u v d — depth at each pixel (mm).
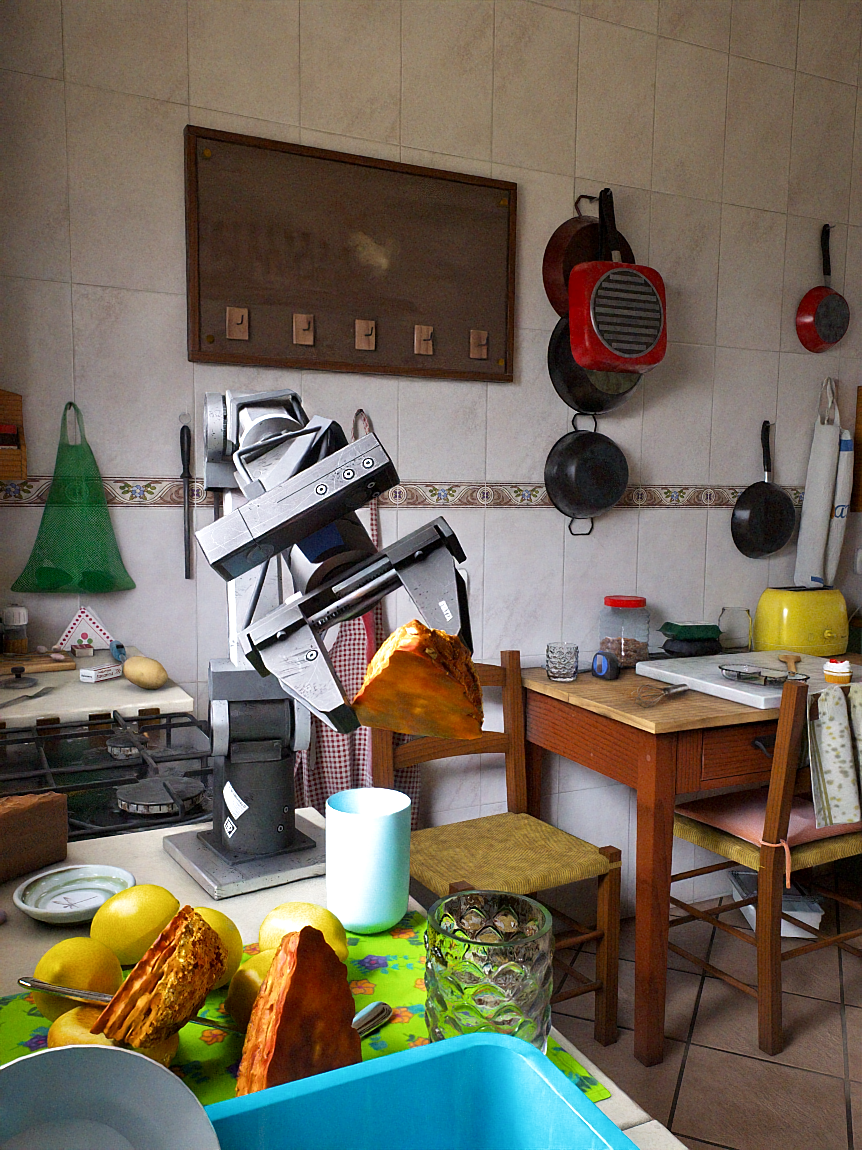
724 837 2322
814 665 2556
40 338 2035
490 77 2434
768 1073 2136
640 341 2483
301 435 660
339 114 2272
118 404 2114
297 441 682
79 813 1146
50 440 2061
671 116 2685
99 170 2056
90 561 2045
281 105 2211
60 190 2027
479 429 2511
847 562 3150
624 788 2831
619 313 2456
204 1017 664
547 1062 478
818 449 2981
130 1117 411
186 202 2119
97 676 1763
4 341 2006
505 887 2032
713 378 2837
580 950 2678
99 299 2078
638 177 2656
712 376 2835
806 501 2995
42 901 825
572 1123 443
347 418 2349
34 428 2045
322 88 2249
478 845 2258
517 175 2492
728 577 2934
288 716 915
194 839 958
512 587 2600
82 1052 403
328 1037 573
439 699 521
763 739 2202
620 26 2586
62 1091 400
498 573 2577
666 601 2837
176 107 2113
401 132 2344
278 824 918
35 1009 675
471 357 2439
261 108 2192
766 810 2177
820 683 2319
